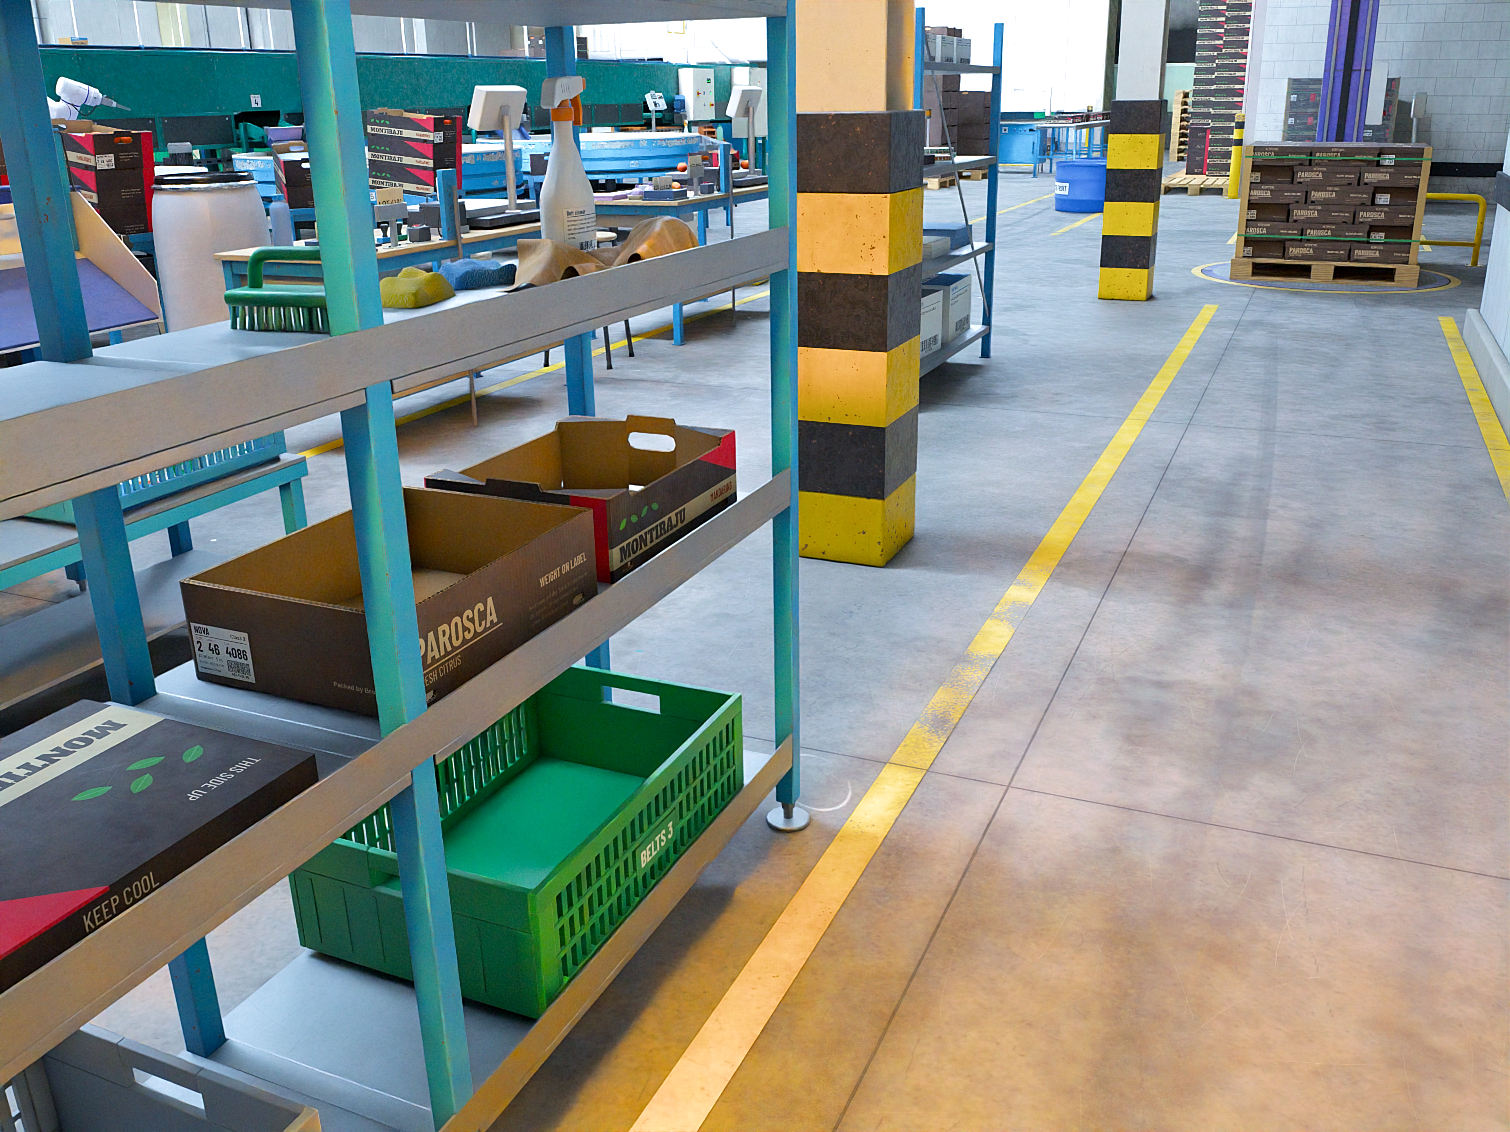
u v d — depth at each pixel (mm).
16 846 1067
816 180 3293
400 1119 1467
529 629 1550
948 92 17623
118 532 1359
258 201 5786
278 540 1554
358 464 1162
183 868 1082
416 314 1516
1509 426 4751
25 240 1244
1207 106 19306
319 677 1382
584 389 2198
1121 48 7654
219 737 1250
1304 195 8589
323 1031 1609
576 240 1894
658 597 1705
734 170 7696
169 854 1066
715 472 1983
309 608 1354
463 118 12299
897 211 3304
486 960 1611
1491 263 6385
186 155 9061
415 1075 1534
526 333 1347
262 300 1412
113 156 5640
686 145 11778
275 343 1349
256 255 1420
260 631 1396
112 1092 1333
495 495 1762
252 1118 1241
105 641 1388
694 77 16056
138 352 1316
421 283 1599
